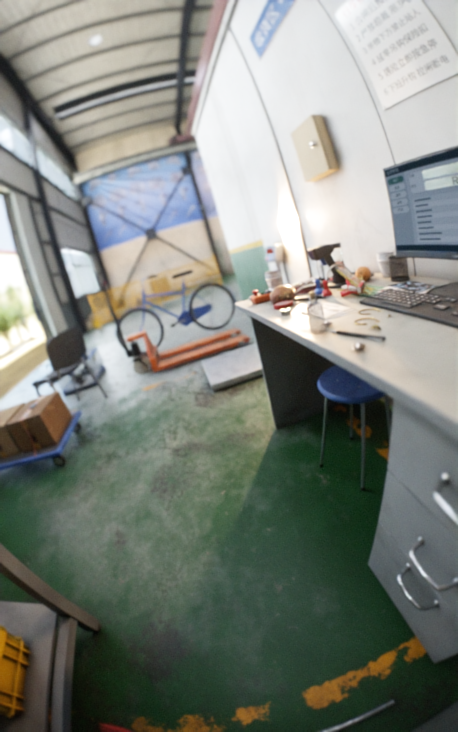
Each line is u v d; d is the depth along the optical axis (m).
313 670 0.396
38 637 0.434
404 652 0.338
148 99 8.861
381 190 0.919
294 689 0.354
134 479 1.415
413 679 0.245
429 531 0.341
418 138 0.610
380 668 0.326
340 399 0.873
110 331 6.965
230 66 1.460
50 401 1.778
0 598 0.687
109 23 3.903
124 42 5.002
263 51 1.028
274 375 1.404
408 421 0.377
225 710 0.324
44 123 7.140
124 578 0.831
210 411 1.911
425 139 0.586
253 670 0.440
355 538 0.772
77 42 4.233
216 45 1.379
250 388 2.065
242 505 1.085
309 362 1.421
